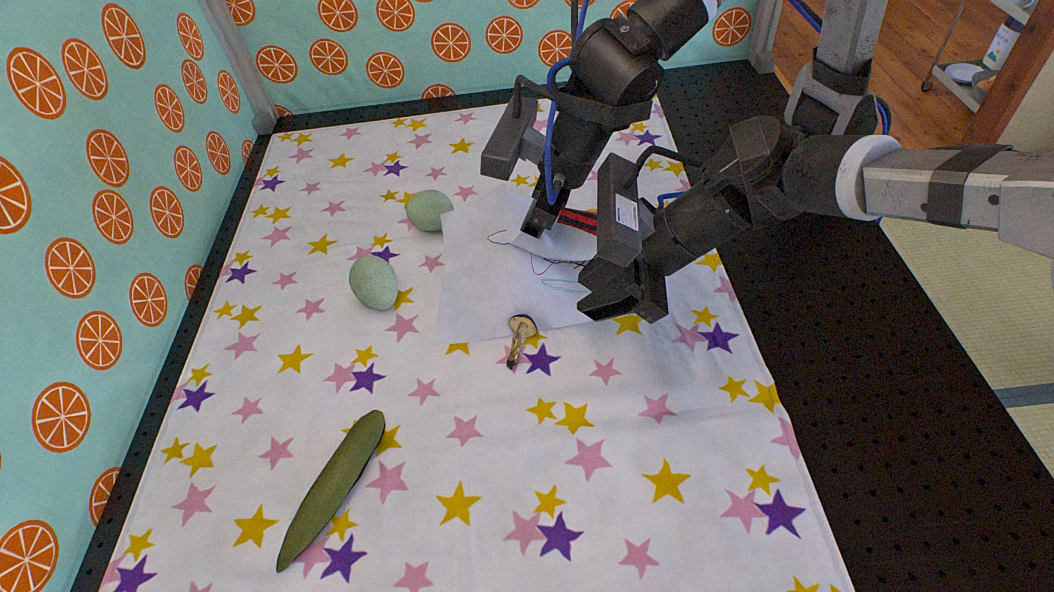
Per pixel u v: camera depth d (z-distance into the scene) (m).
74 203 0.621
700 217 0.498
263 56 1.014
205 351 0.741
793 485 0.561
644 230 0.527
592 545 0.543
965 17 2.831
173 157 0.804
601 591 0.517
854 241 0.759
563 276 0.736
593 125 0.550
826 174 0.404
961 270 1.833
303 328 0.751
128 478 0.635
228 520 0.593
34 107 0.584
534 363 0.681
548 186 0.556
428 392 0.669
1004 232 0.316
